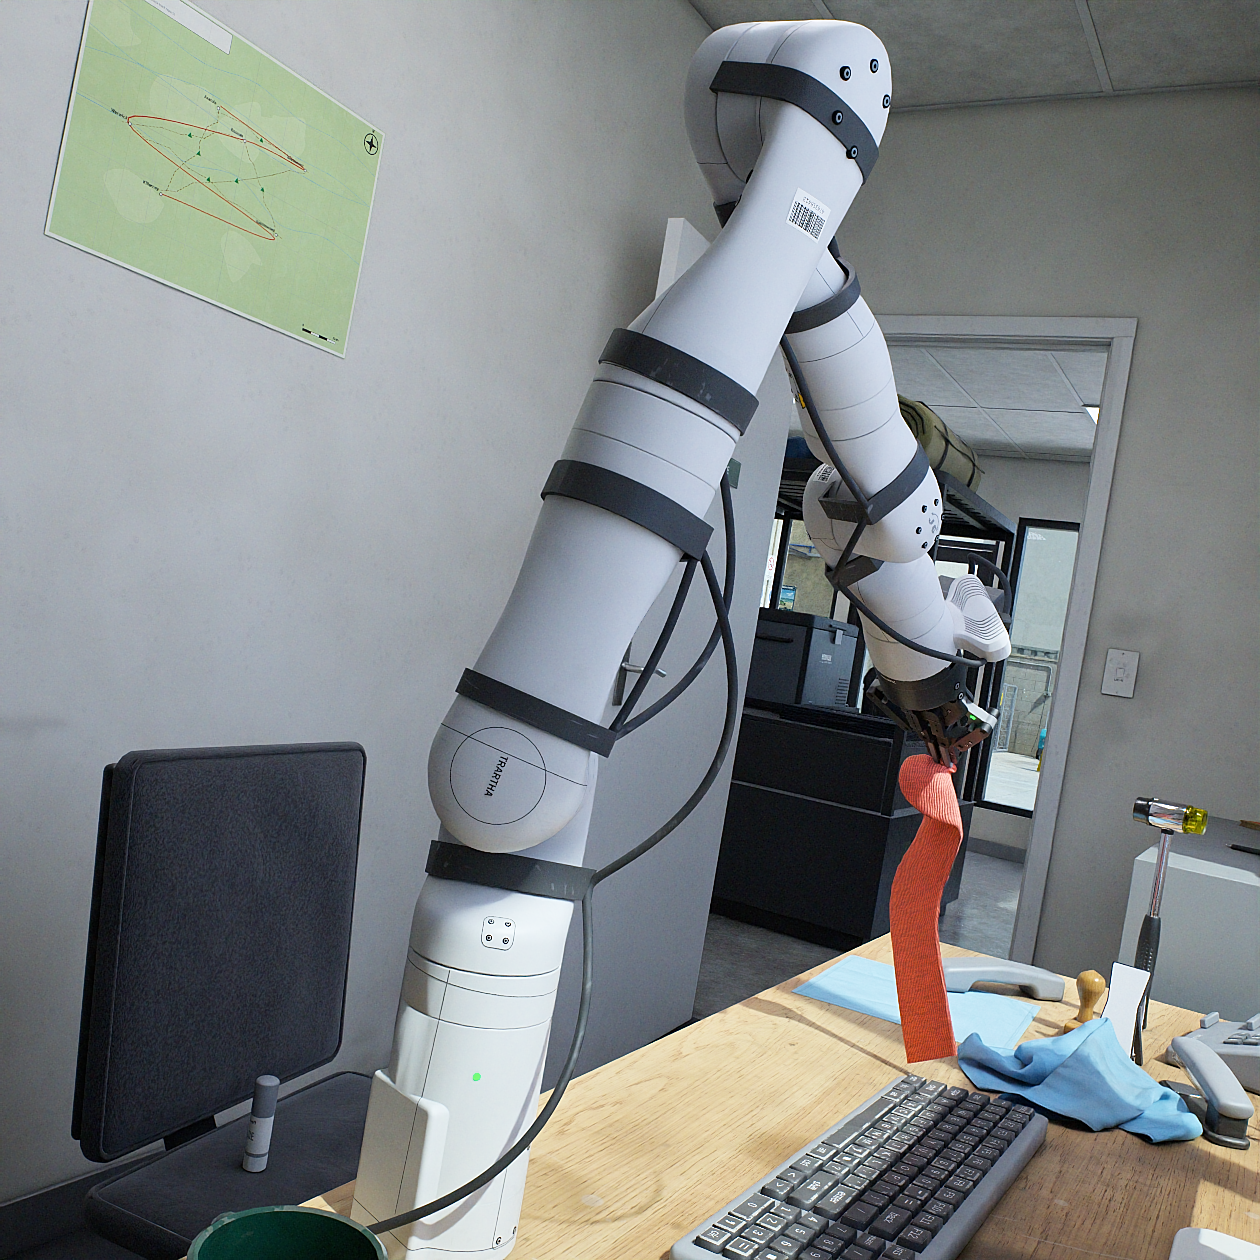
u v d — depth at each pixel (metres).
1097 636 2.963
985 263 3.185
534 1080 0.683
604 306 2.814
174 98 1.745
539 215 2.548
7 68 1.529
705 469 0.657
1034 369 5.775
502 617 0.658
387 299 2.191
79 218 1.645
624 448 0.642
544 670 0.643
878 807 4.578
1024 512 7.958
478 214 2.376
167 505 1.842
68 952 1.800
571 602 0.644
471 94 2.307
